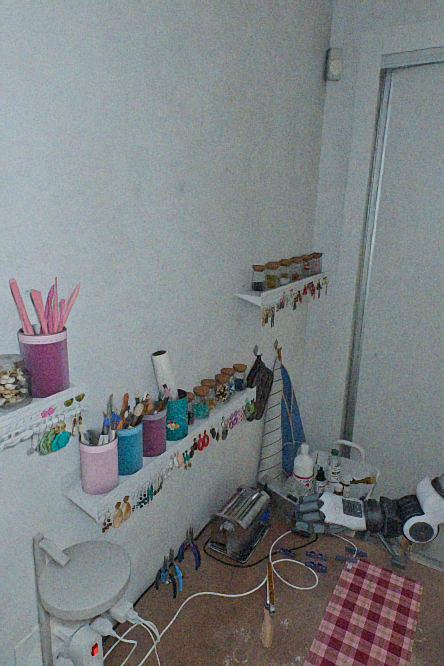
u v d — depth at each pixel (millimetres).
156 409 1108
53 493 929
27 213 777
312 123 1821
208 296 1334
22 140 750
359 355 2115
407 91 1798
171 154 1085
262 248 1602
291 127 1654
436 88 1749
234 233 1411
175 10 1022
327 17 1780
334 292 2051
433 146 1793
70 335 901
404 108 1814
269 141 1519
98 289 946
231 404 1354
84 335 933
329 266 2037
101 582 748
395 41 1721
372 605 1241
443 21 1638
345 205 1934
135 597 1250
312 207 1974
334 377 2126
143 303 1080
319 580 1316
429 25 1660
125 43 910
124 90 926
